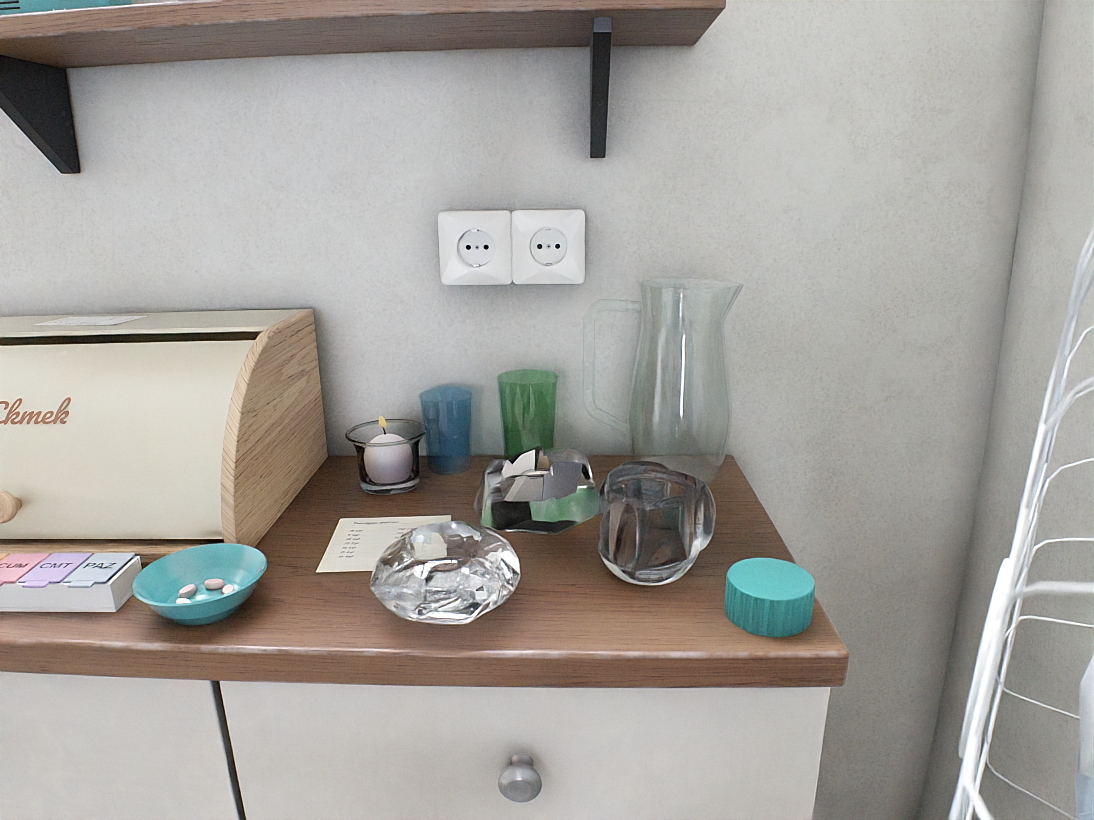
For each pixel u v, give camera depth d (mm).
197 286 837
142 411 639
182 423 634
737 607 521
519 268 782
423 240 816
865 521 895
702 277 818
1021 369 789
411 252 820
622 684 503
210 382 655
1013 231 793
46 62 730
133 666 513
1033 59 743
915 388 846
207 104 781
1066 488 712
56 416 636
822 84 758
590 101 734
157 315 806
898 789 1008
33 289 843
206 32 637
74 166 791
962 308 819
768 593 511
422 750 548
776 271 814
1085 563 682
